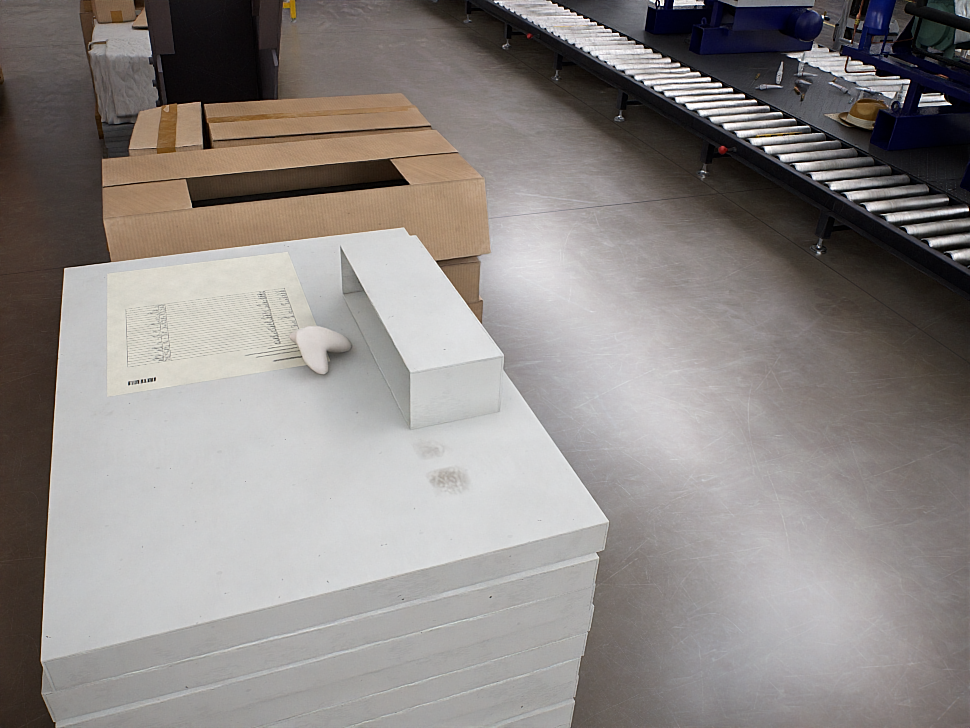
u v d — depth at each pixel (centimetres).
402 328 108.2
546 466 100.4
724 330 297.9
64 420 103.1
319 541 88.5
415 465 99.4
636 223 371.9
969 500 227.6
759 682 176.3
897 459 241.3
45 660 74.5
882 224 319.6
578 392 262.0
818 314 311.0
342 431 104.1
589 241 353.9
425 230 208.0
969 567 206.5
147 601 80.7
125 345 117.6
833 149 397.9
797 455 240.9
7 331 275.6
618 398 260.3
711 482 229.4
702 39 526.6
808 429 251.5
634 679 175.8
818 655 182.7
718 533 213.1
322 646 86.4
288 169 230.2
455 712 101.6
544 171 419.7
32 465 221.8
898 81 507.2
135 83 339.7
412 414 103.7
